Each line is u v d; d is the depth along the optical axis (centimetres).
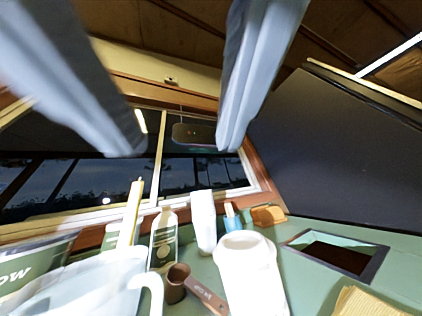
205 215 34.6
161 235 29.6
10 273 17.8
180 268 22.8
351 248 28.1
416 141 31.2
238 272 11.5
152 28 131.9
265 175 76.5
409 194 31.7
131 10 113.0
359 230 31.9
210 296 17.4
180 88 110.4
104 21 111.4
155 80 105.5
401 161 33.0
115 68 93.8
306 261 23.2
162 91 97.9
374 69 216.9
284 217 48.2
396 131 34.0
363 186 39.1
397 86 231.0
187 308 17.3
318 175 51.0
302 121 58.5
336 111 46.7
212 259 28.4
